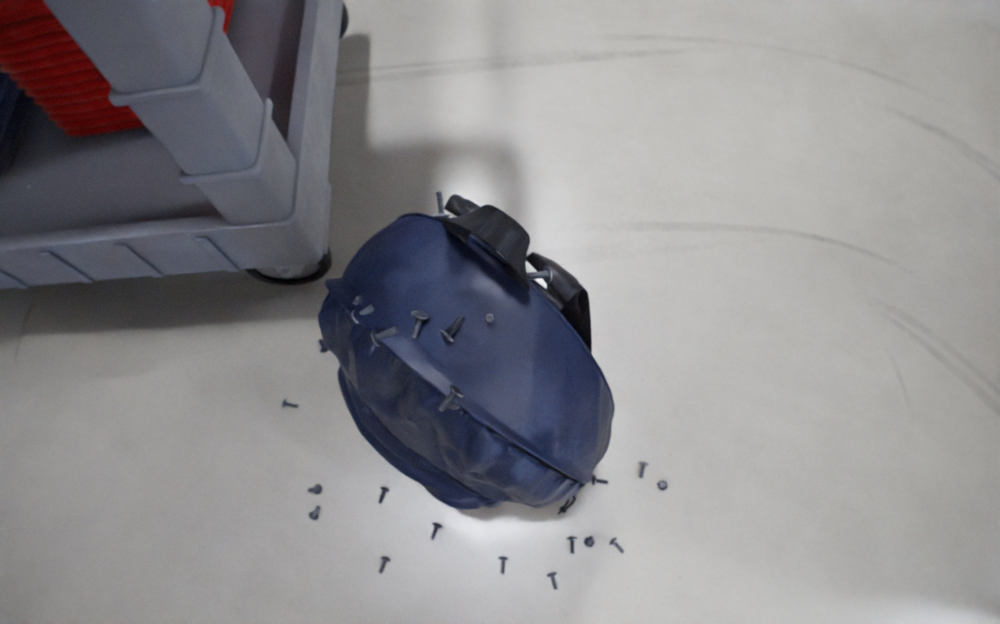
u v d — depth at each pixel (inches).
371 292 18.74
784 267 34.28
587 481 21.34
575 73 39.41
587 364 18.67
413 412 18.58
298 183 23.99
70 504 29.93
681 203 35.82
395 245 19.10
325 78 28.59
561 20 41.14
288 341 33.05
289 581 28.68
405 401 18.88
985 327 32.84
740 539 29.13
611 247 34.84
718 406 31.50
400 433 20.81
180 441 31.13
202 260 25.70
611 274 34.24
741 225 35.27
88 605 28.13
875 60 39.97
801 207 35.68
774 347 32.60
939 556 28.51
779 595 28.15
